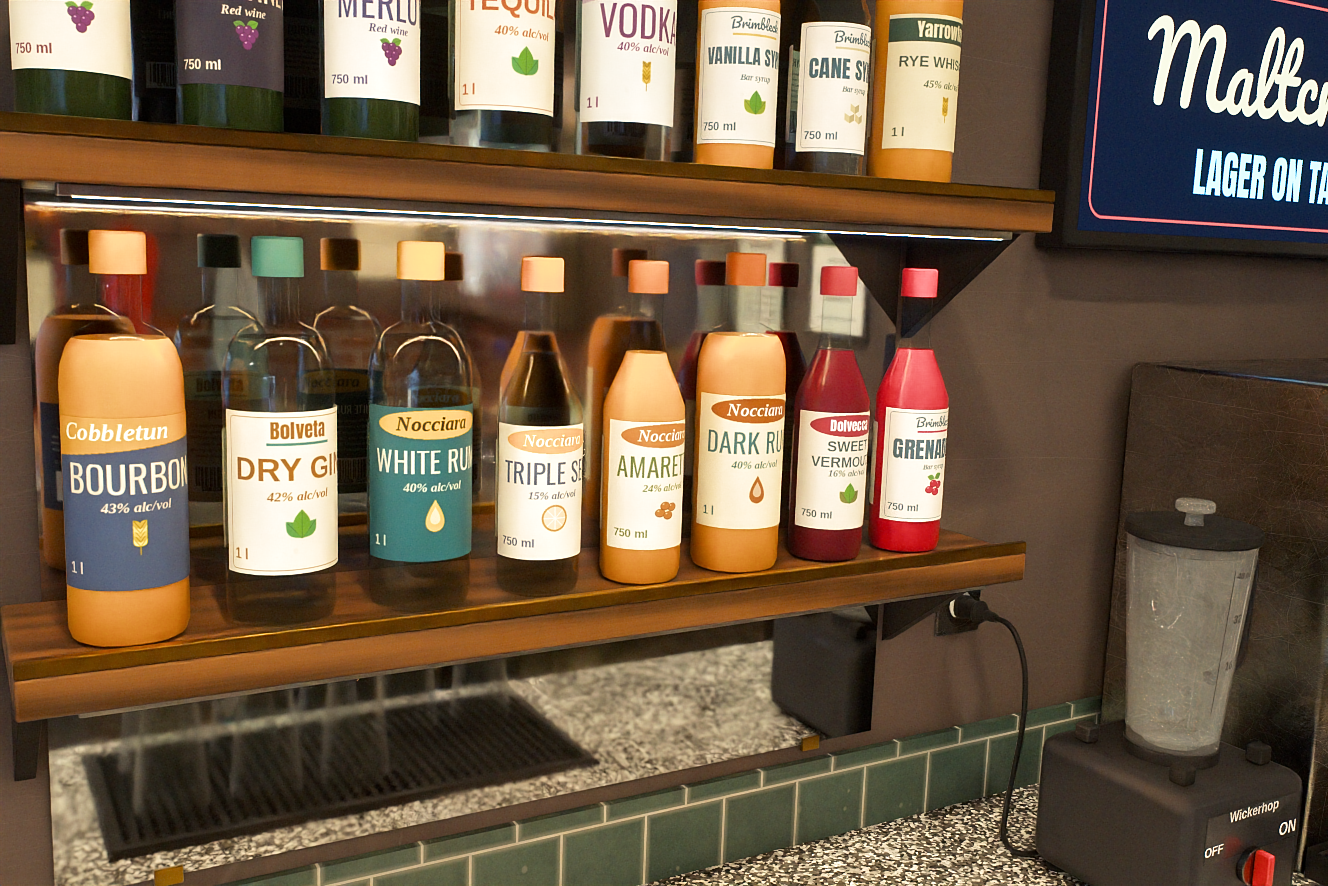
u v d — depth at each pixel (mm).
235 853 1127
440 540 1011
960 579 1262
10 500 997
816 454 1216
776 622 1398
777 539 1201
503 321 1179
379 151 903
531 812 1283
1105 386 1619
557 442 1054
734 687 1383
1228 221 1614
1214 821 1246
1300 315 1803
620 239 1228
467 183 940
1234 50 1569
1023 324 1528
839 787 1476
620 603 1064
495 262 1166
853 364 1221
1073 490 1618
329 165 887
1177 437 1537
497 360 1182
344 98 936
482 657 1023
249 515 945
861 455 1225
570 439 1062
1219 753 1332
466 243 1149
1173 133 1537
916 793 1542
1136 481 1593
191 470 1057
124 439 880
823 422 1209
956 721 1575
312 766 1151
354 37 927
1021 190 1223
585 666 1282
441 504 1006
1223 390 1478
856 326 1391
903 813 1536
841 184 1113
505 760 1252
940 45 1192
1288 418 1408
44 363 989
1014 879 1392
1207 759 1318
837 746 1481
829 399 1206
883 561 1206
